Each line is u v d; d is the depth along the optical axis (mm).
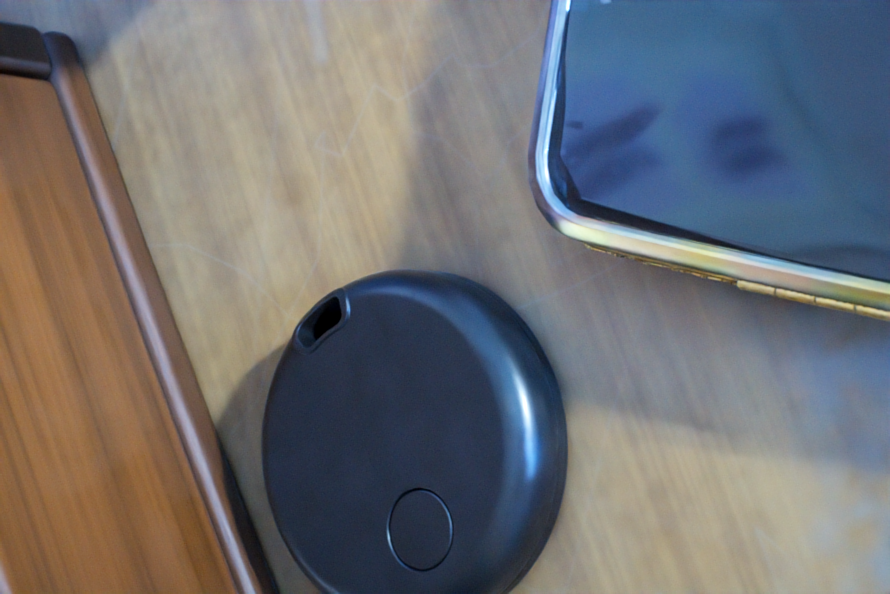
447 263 237
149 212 267
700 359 215
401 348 229
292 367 239
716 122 200
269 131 254
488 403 221
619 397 221
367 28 245
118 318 254
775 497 209
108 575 230
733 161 198
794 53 194
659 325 219
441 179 238
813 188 193
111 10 273
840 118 191
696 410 215
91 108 271
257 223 255
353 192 246
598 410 223
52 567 224
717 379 214
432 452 226
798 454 208
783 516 208
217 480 252
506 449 220
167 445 248
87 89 273
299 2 252
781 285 195
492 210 233
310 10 251
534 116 213
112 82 273
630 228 205
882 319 192
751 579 210
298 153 251
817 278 192
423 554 226
